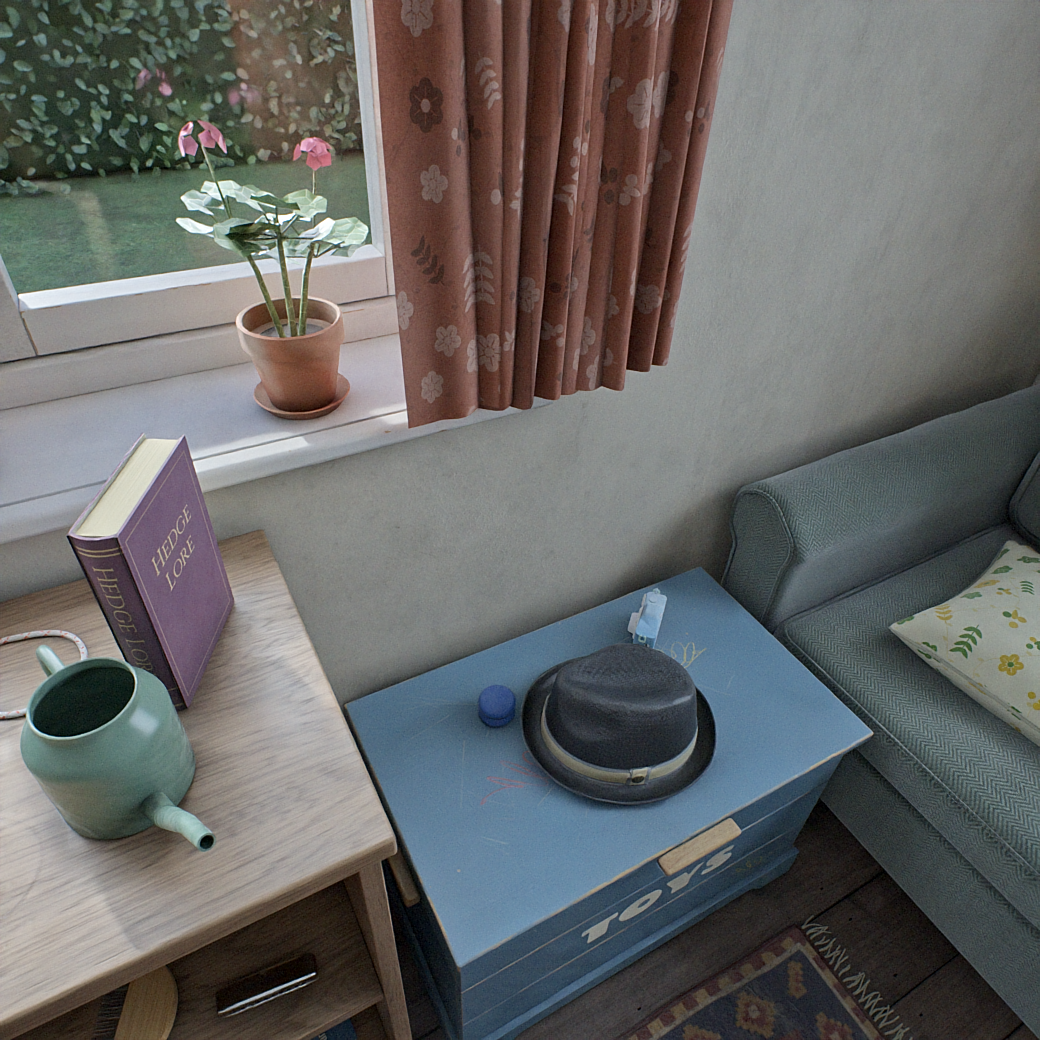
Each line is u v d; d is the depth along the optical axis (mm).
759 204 944
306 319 820
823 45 850
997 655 1077
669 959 1230
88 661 549
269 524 870
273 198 668
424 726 1044
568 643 1171
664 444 1134
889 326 1237
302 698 664
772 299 1060
